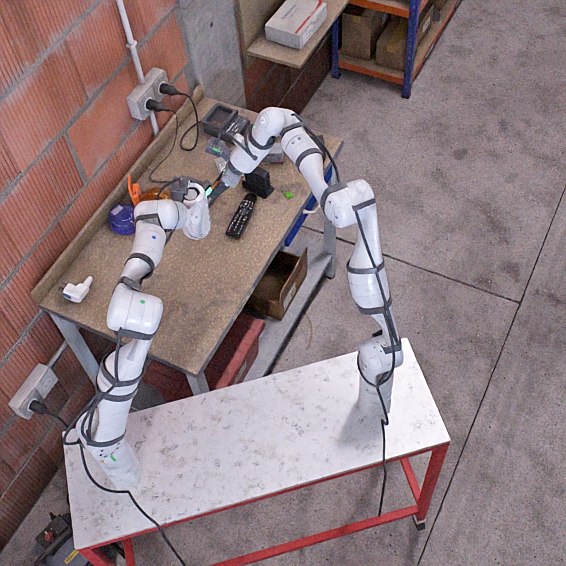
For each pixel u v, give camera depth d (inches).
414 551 106.15
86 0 84.14
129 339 89.68
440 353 123.65
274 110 71.86
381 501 87.73
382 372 74.04
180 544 108.84
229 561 99.29
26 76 79.79
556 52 163.36
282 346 126.34
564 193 141.01
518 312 127.08
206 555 107.71
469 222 138.60
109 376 64.35
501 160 146.71
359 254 69.32
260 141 73.72
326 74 163.10
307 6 123.07
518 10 172.29
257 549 107.72
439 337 125.35
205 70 112.51
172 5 99.96
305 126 72.21
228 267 94.75
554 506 108.42
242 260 95.23
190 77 110.70
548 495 109.36
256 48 122.25
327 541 107.72
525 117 152.87
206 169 104.55
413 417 82.60
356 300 71.00
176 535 109.61
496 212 139.51
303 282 123.97
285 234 97.63
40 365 100.50
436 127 152.92
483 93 157.63
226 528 109.71
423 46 159.94
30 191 87.04
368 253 67.49
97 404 64.56
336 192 66.20
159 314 60.99
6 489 105.12
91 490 80.29
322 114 157.22
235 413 84.26
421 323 127.10
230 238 97.36
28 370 99.43
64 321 97.25
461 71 161.91
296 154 70.09
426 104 156.88
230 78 120.81
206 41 109.76
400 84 160.85
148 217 68.37
